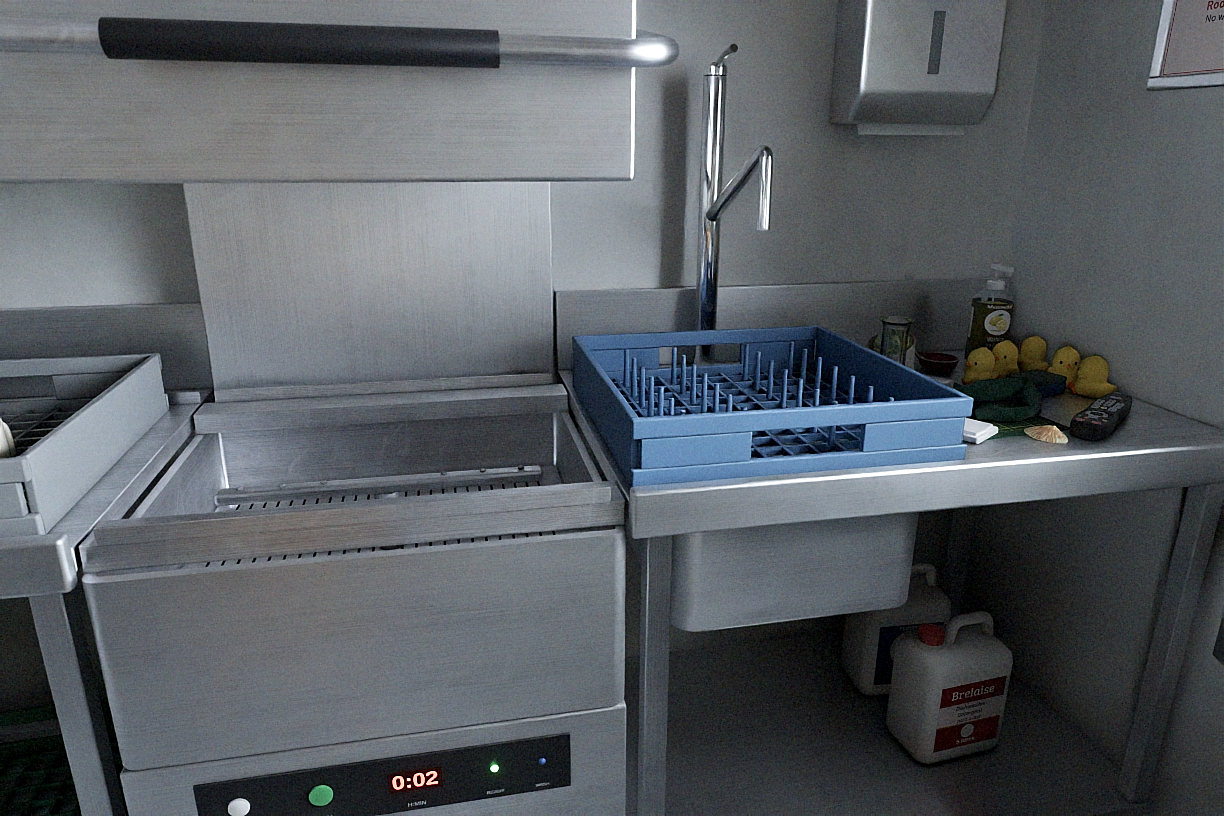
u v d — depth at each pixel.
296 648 1.002
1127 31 1.485
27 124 0.770
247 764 1.036
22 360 1.329
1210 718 1.403
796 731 1.662
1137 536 1.531
